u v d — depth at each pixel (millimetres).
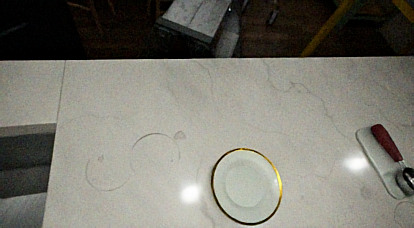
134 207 322
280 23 2121
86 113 375
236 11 1017
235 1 979
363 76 573
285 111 465
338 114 491
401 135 499
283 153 415
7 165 455
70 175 325
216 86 460
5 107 353
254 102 460
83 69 415
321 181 403
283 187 383
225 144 400
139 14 1791
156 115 400
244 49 1844
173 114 408
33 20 824
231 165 374
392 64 625
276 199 355
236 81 477
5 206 439
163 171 355
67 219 299
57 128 354
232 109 440
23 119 350
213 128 411
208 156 382
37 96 372
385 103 540
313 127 459
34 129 365
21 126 349
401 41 2213
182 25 724
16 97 364
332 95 516
